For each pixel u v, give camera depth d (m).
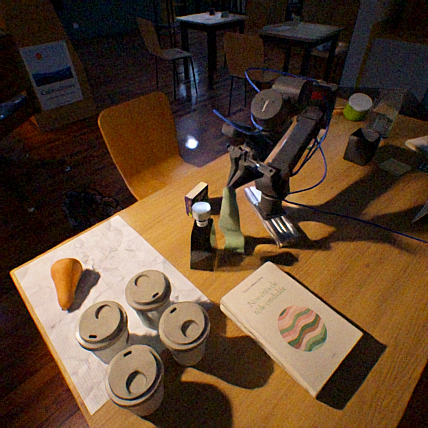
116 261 0.750
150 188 1.473
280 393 0.517
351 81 2.811
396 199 0.904
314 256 0.745
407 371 0.538
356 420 0.485
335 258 0.739
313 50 3.386
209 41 3.399
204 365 0.556
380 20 2.533
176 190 0.968
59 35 2.684
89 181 2.302
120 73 4.377
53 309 0.652
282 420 0.488
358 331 0.556
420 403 1.129
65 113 3.040
